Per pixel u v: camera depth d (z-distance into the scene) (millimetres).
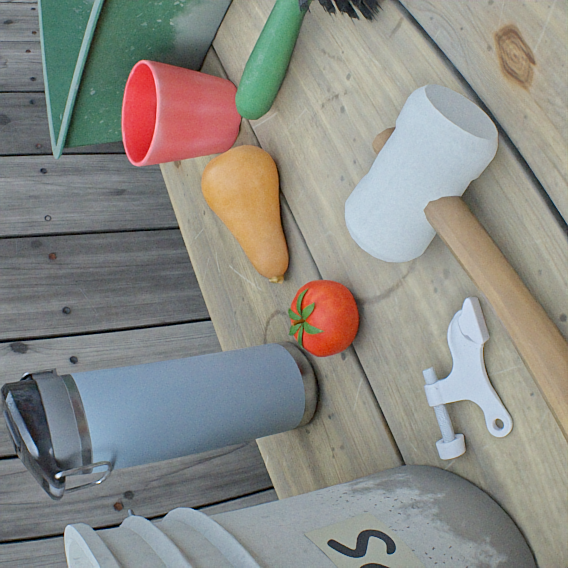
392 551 261
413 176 306
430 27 350
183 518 293
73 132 640
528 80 289
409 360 385
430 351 368
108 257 725
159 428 397
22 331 614
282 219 516
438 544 270
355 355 442
